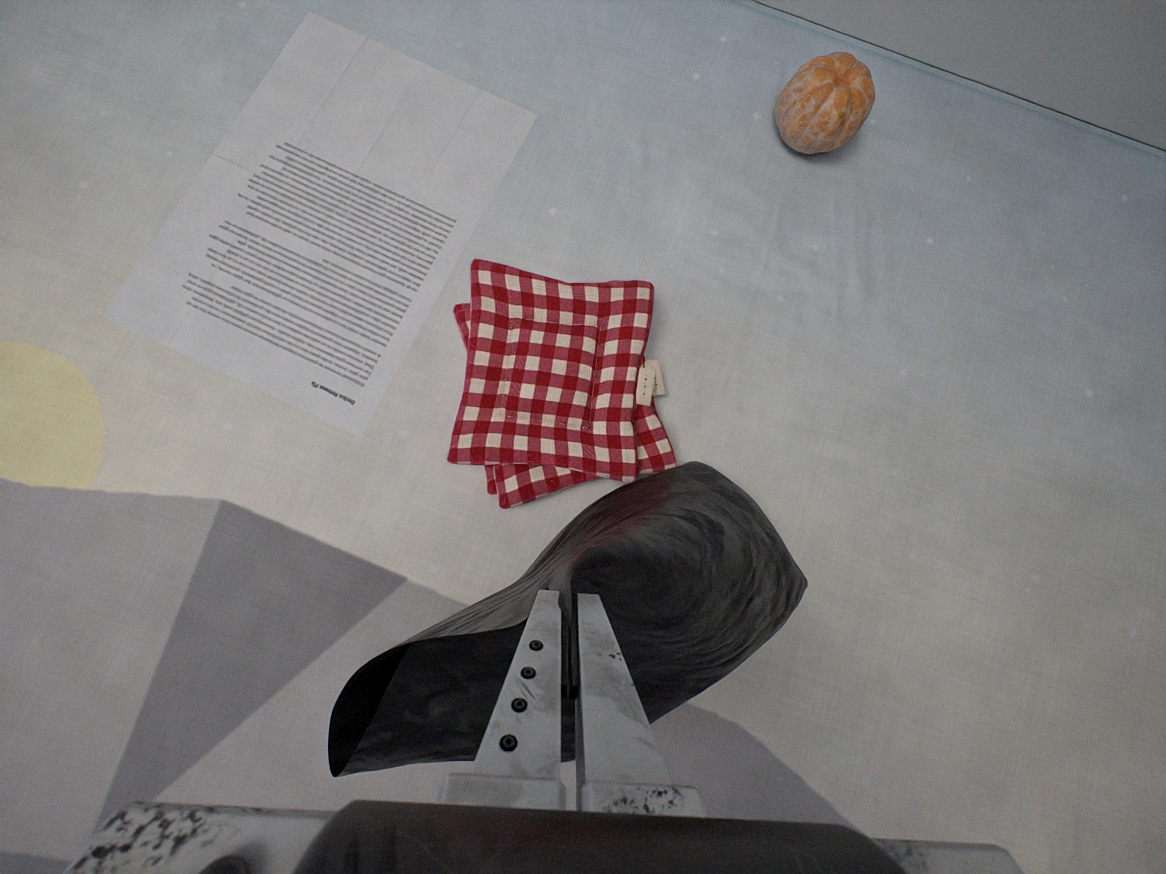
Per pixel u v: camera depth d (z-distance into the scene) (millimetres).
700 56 404
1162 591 355
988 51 392
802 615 338
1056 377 377
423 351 352
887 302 379
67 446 328
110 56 375
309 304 352
